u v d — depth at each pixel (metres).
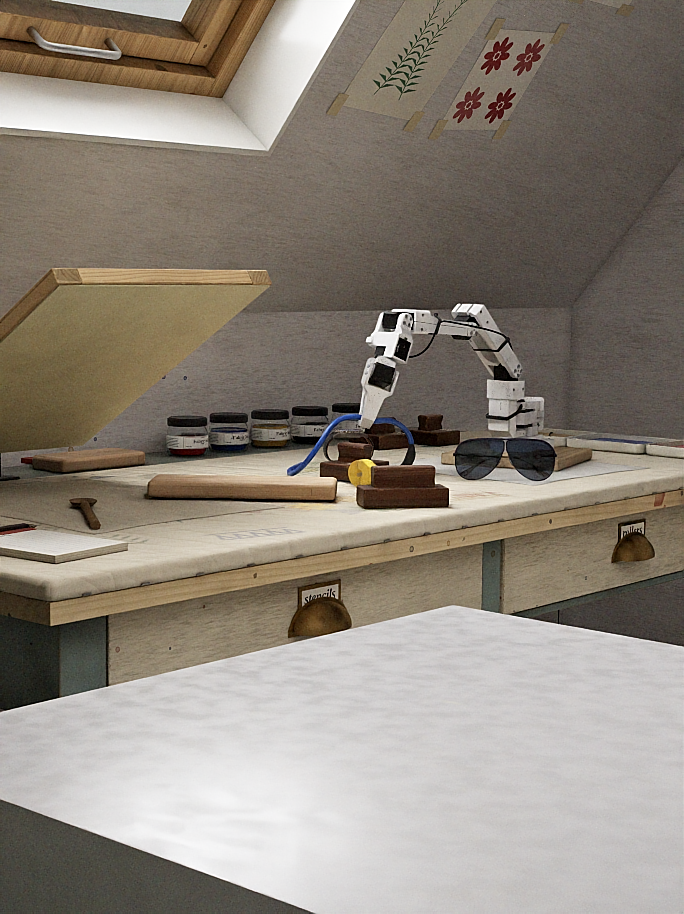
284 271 2.809
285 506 2.040
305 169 2.628
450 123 2.773
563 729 1.069
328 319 2.993
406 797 0.928
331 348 3.006
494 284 3.293
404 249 2.989
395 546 1.931
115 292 1.877
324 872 0.811
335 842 0.853
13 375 1.981
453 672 1.218
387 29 2.486
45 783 0.946
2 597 1.599
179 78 2.494
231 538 1.791
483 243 3.145
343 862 0.825
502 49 2.703
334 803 0.916
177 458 2.585
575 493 2.208
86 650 1.622
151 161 2.390
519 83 2.808
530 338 3.475
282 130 2.512
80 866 0.874
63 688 1.604
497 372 2.506
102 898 0.864
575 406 3.596
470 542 2.041
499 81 2.767
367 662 1.246
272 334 2.886
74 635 1.609
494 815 0.899
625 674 1.218
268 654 1.269
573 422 3.602
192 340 2.113
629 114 3.112
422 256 3.045
